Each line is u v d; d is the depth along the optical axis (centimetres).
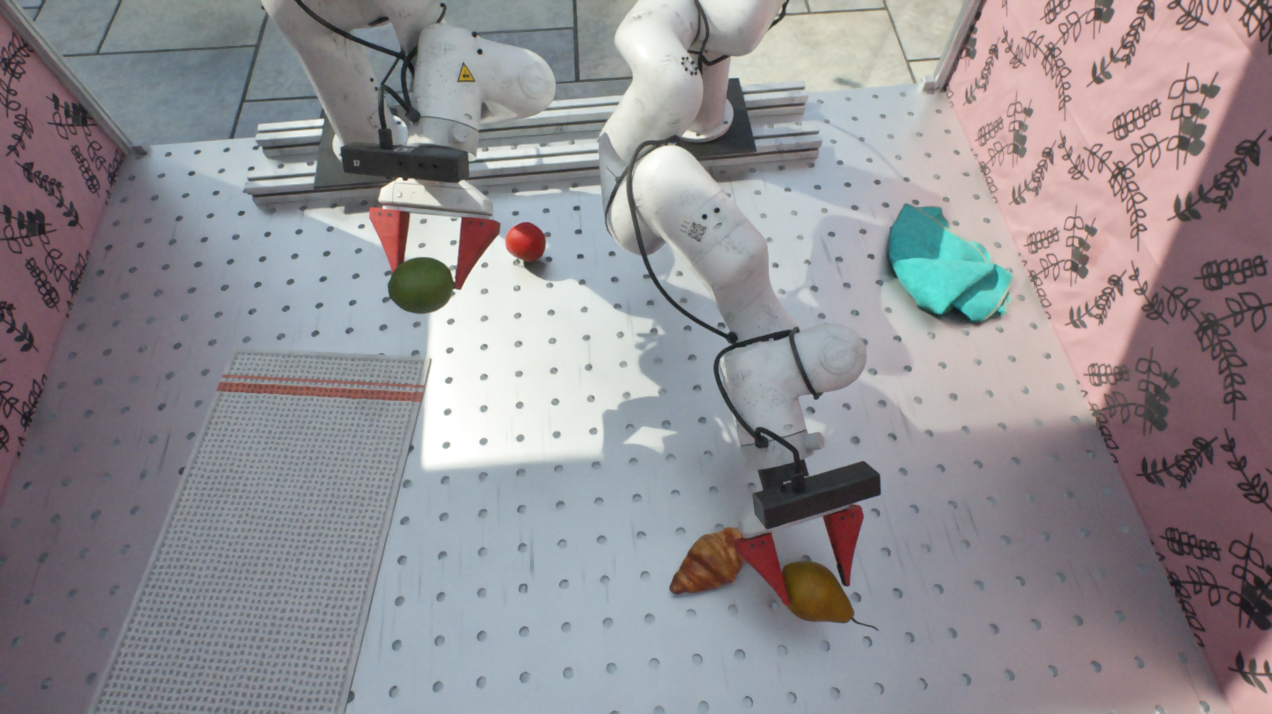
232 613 87.6
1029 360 103.0
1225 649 80.3
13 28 104.9
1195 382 80.8
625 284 111.0
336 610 87.5
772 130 121.2
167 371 104.9
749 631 85.7
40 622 87.9
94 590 89.6
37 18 262.6
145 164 125.6
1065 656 83.7
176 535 92.5
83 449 99.1
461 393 102.2
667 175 75.8
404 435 98.8
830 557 89.8
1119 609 86.2
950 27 250.6
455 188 77.3
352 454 97.6
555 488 94.9
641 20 81.1
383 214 79.4
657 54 77.6
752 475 95.3
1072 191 98.4
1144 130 84.8
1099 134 92.3
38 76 108.7
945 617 86.0
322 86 105.2
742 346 77.0
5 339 98.2
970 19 118.8
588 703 82.2
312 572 89.8
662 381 102.5
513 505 93.9
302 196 119.6
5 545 92.7
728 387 77.8
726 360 77.4
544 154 119.7
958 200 118.0
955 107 127.3
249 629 86.6
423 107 76.0
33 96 107.3
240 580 89.5
